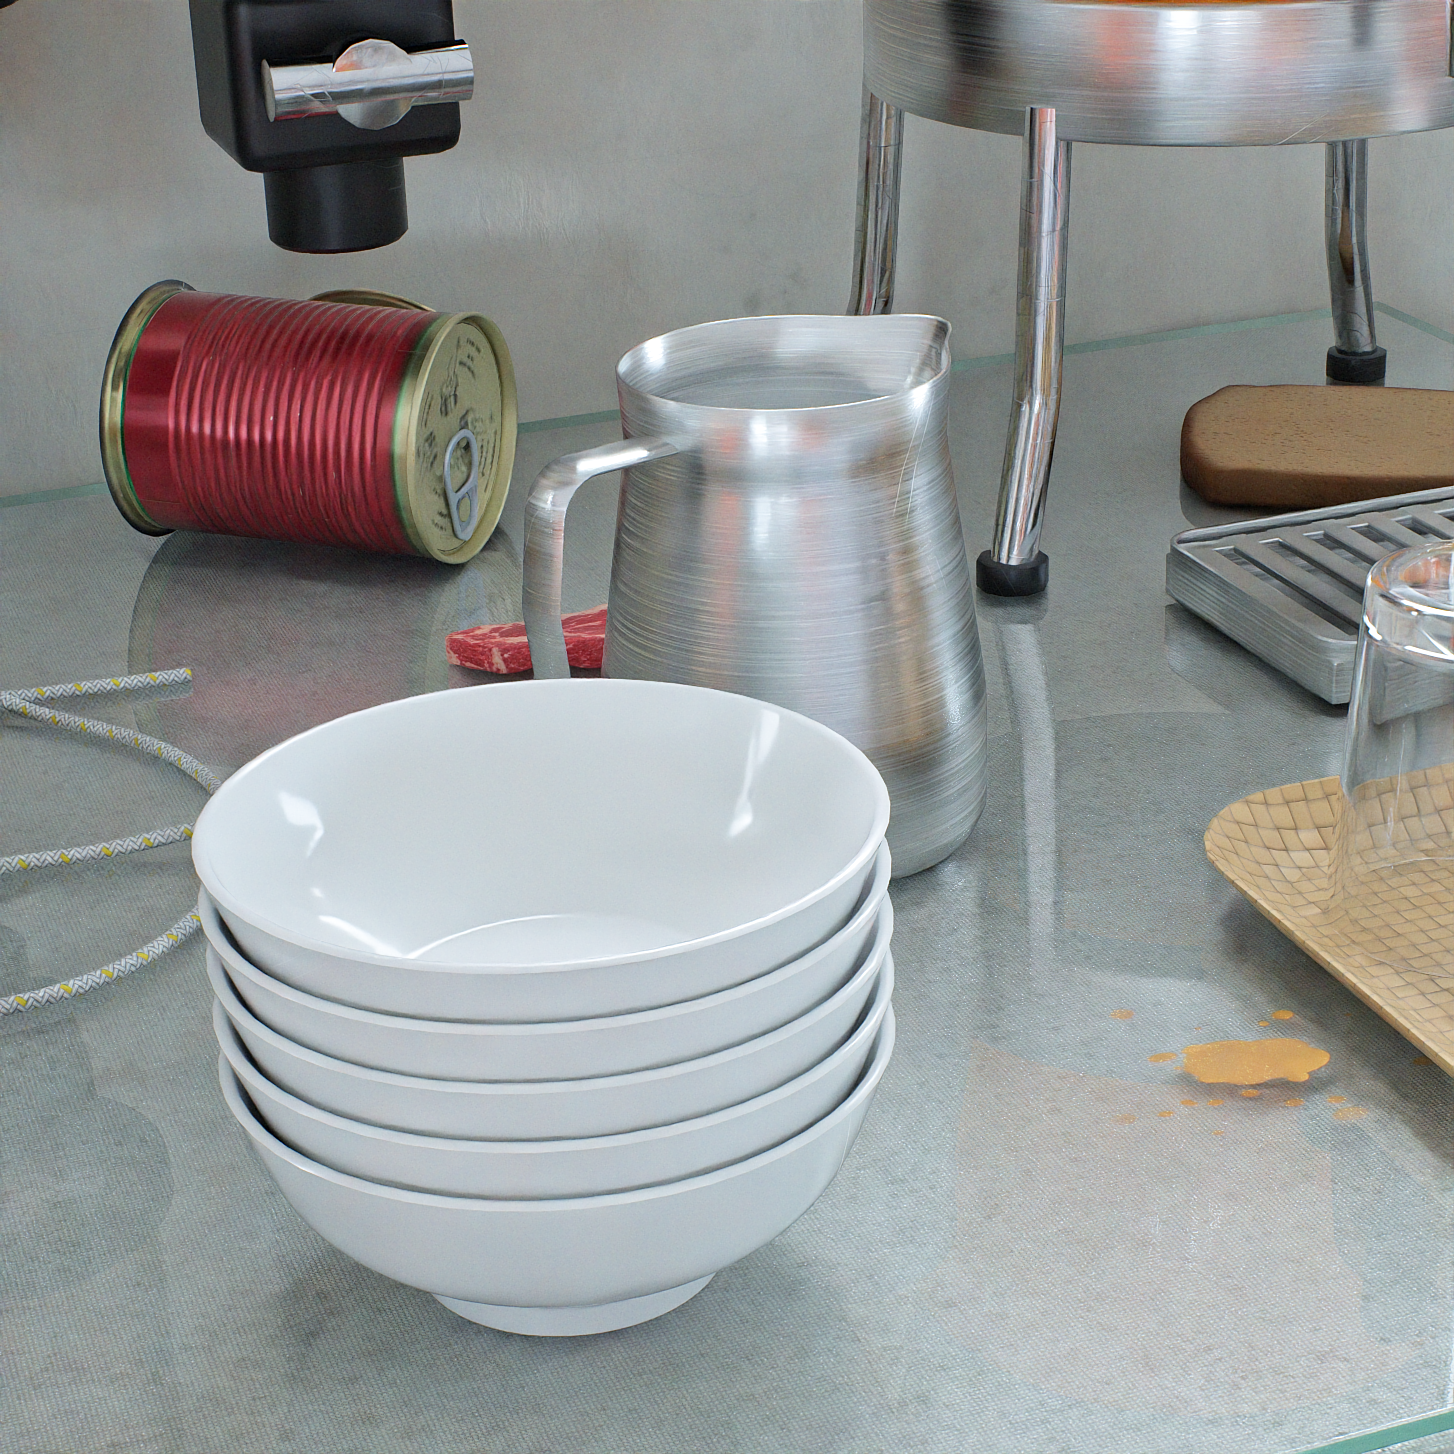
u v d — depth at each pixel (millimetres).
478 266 1200
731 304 1243
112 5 1117
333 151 976
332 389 1025
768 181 1230
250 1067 606
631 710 683
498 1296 601
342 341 1034
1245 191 1307
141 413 1047
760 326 852
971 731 826
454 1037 566
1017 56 978
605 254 1217
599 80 1190
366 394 1022
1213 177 1299
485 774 684
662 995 571
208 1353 642
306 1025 583
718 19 1198
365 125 944
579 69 1186
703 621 795
